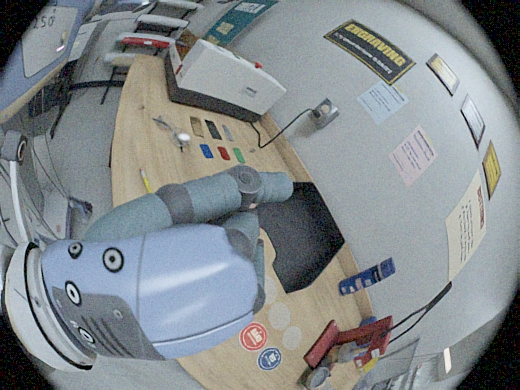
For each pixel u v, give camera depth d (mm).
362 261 571
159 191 64
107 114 1138
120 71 1188
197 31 1298
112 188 236
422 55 190
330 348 302
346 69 547
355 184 595
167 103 453
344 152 615
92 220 739
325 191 677
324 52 592
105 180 935
